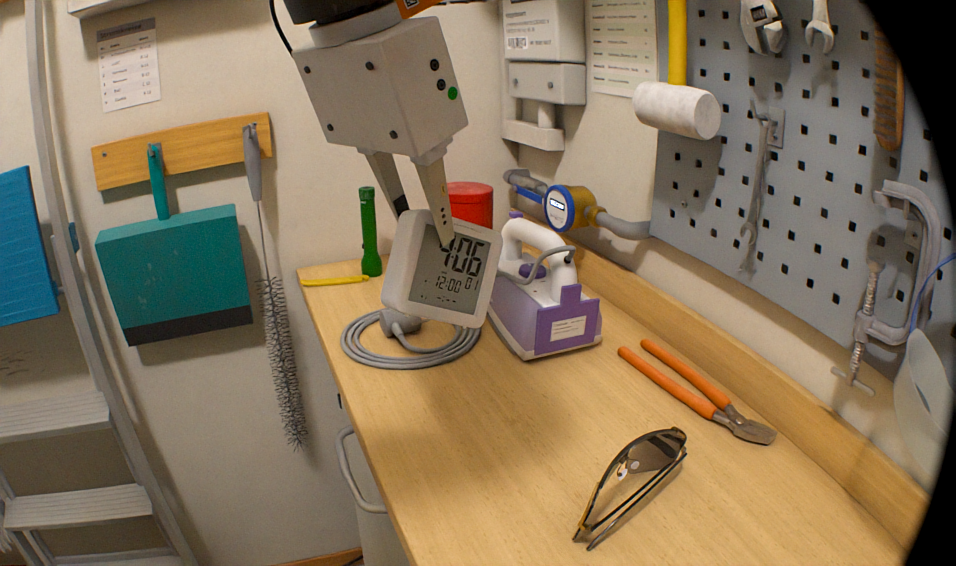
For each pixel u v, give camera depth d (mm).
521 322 671
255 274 920
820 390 404
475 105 900
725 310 544
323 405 1088
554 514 410
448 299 431
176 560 1030
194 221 771
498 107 914
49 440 920
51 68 637
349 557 1326
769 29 321
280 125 818
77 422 780
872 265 280
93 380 826
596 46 657
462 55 850
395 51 286
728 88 437
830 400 389
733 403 511
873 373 328
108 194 771
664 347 633
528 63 769
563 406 544
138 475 878
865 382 339
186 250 792
